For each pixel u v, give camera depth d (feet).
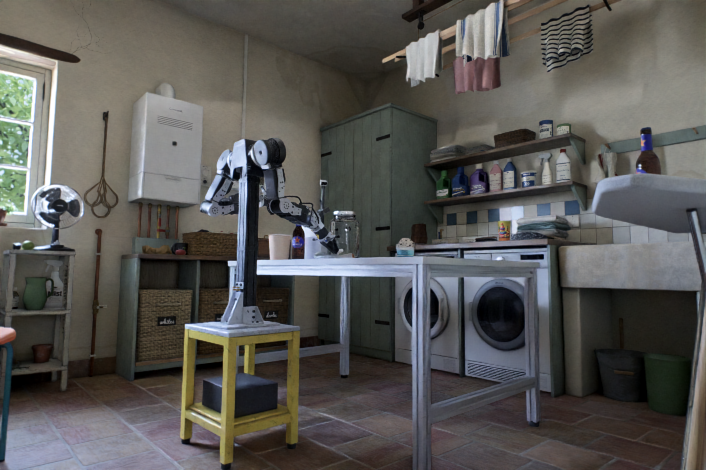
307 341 13.836
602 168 9.827
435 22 12.363
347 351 10.132
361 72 15.491
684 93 9.122
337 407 7.848
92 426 6.770
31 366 8.709
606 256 8.297
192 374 6.216
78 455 5.705
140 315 9.788
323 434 6.534
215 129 12.314
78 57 10.245
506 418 7.341
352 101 15.699
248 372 6.798
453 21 12.306
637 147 9.620
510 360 9.430
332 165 14.096
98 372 10.108
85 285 10.072
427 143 13.352
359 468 5.409
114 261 10.485
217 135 12.341
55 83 9.972
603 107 10.238
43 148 10.207
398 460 5.662
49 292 9.268
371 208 12.684
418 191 12.957
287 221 13.661
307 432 6.610
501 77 12.198
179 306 10.316
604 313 9.531
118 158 10.671
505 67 12.129
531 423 6.984
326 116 14.897
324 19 12.270
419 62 9.717
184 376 6.196
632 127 9.776
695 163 8.911
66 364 8.789
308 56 14.381
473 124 12.752
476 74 10.130
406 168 12.677
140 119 10.414
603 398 8.590
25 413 7.350
